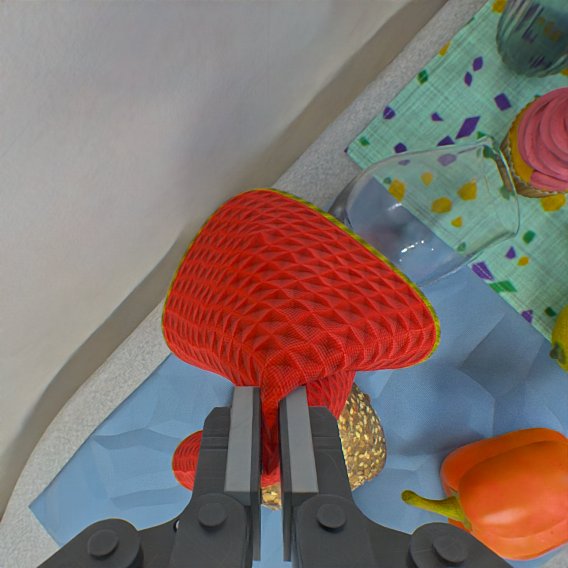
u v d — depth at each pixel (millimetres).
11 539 385
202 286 175
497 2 333
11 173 201
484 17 334
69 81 187
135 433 370
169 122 260
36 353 361
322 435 107
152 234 356
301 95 369
